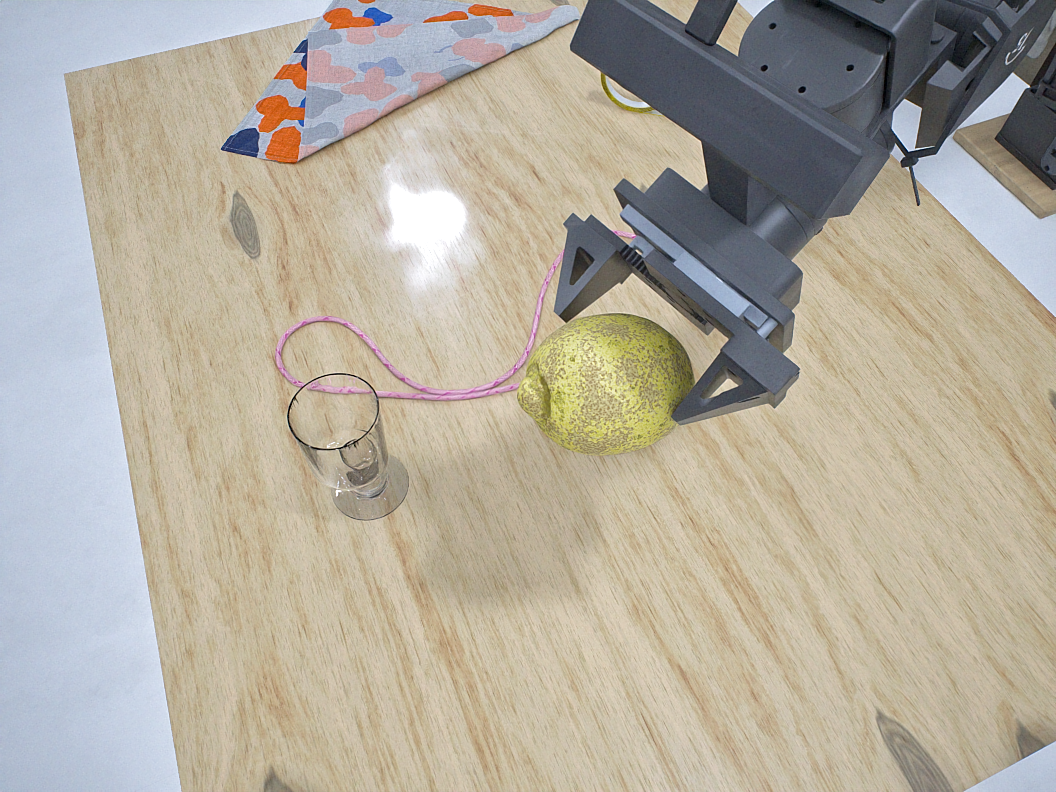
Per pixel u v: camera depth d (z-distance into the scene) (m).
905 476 0.697
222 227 0.858
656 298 0.807
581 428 0.386
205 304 0.798
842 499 0.684
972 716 0.587
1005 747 0.575
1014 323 0.793
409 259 0.834
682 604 0.632
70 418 0.724
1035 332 0.787
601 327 0.394
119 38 1.049
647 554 0.655
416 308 0.797
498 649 0.611
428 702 0.589
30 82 0.995
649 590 0.638
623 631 0.619
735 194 0.351
